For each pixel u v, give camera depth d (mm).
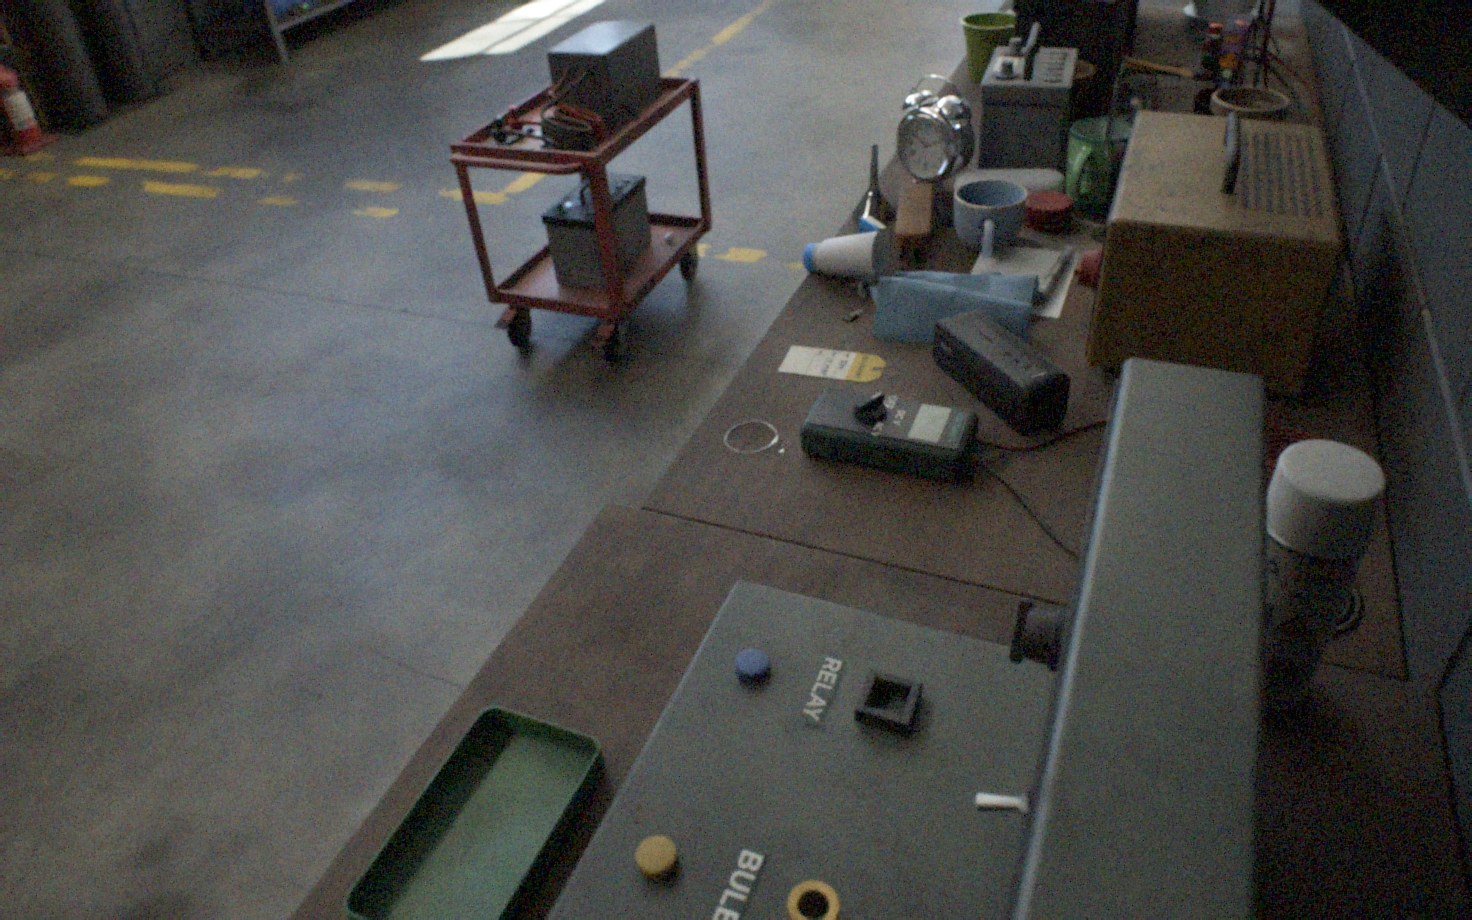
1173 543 413
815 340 1236
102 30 5253
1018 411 1033
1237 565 400
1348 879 586
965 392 1119
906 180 1603
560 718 742
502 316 2883
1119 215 1015
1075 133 1411
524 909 625
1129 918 290
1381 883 581
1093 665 367
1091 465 999
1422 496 821
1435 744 653
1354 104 1431
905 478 1007
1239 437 465
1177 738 339
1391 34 585
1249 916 287
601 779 697
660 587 842
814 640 702
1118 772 331
